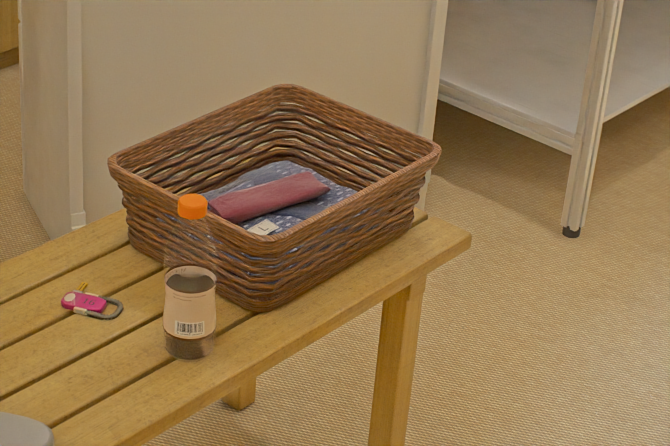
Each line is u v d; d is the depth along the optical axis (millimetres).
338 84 2806
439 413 2442
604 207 3116
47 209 2825
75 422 1649
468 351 2608
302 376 2507
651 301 2797
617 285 2840
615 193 3176
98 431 1638
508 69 3144
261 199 1983
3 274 1908
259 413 2407
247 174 2109
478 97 3025
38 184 2863
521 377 2548
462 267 2859
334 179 2170
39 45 2682
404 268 1994
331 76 2790
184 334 1745
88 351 1778
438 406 2458
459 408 2457
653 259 2937
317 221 1838
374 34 2786
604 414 2468
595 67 2814
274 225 1964
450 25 3342
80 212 2671
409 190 2017
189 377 1741
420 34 2833
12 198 2971
